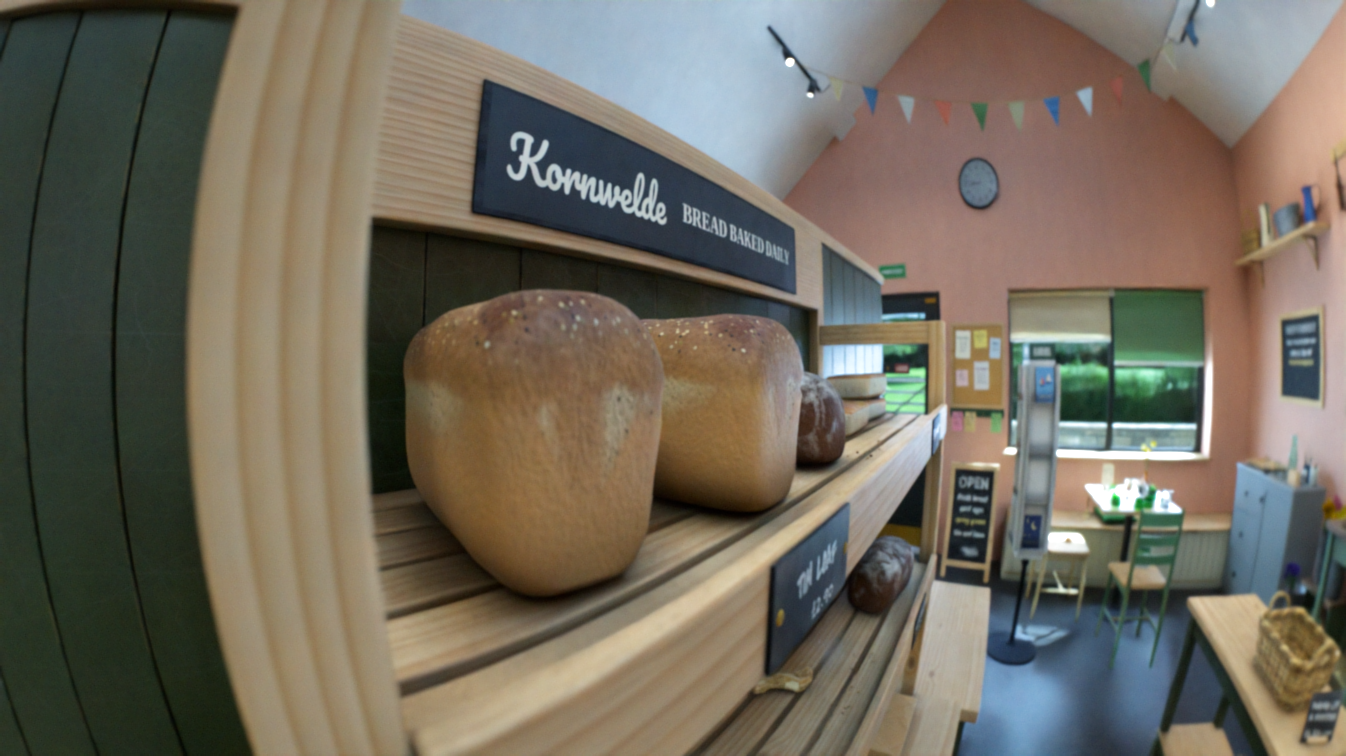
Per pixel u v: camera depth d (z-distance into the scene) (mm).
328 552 67
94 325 131
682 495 329
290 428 62
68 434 105
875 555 730
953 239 3625
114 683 107
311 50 59
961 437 3612
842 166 4380
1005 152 3193
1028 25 2825
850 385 793
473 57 411
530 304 189
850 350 1392
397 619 161
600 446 204
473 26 2008
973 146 3410
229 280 52
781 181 4606
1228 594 1234
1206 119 1539
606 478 207
